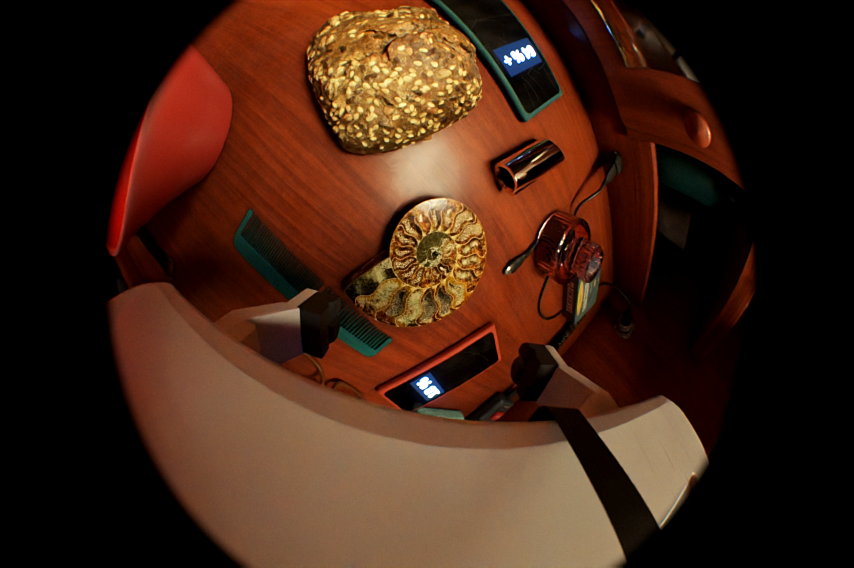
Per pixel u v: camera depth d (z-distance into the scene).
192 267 0.087
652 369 0.199
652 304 0.251
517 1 0.061
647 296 0.267
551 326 0.284
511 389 0.320
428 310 0.166
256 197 0.097
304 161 0.101
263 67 0.054
